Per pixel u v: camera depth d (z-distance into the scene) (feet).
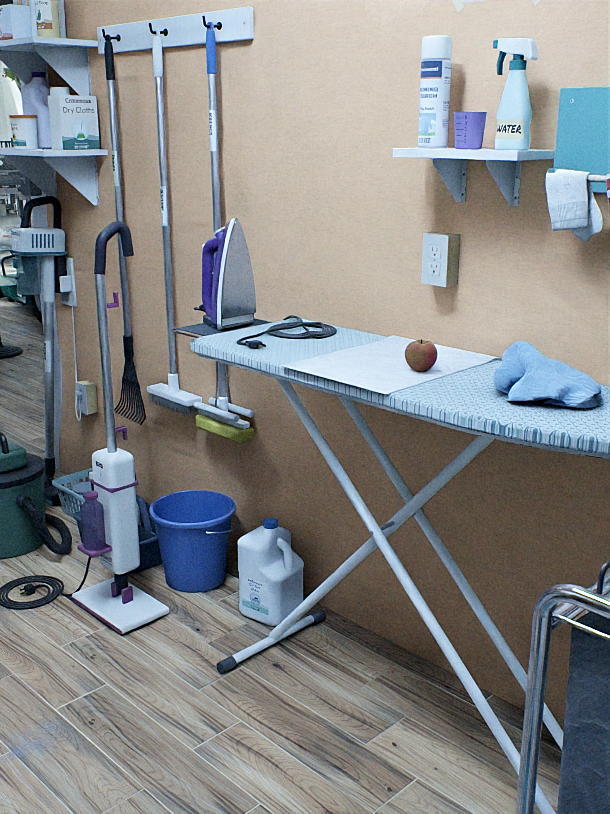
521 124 5.852
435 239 6.716
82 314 10.998
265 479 9.091
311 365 6.318
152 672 7.800
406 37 6.704
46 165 10.655
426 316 7.141
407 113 6.847
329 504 8.470
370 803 6.296
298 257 8.047
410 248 7.109
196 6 8.300
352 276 7.624
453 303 6.923
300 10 7.397
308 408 8.389
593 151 5.786
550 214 5.861
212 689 7.566
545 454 6.618
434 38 6.137
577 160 5.878
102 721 7.161
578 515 6.527
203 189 8.802
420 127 6.373
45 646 8.189
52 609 8.814
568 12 5.767
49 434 11.311
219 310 7.427
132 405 10.302
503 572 7.142
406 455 7.623
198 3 8.271
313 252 7.897
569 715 3.478
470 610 7.481
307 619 8.444
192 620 8.618
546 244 6.239
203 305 7.787
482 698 6.156
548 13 5.865
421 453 7.495
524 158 5.809
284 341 7.036
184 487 10.197
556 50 5.880
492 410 5.340
